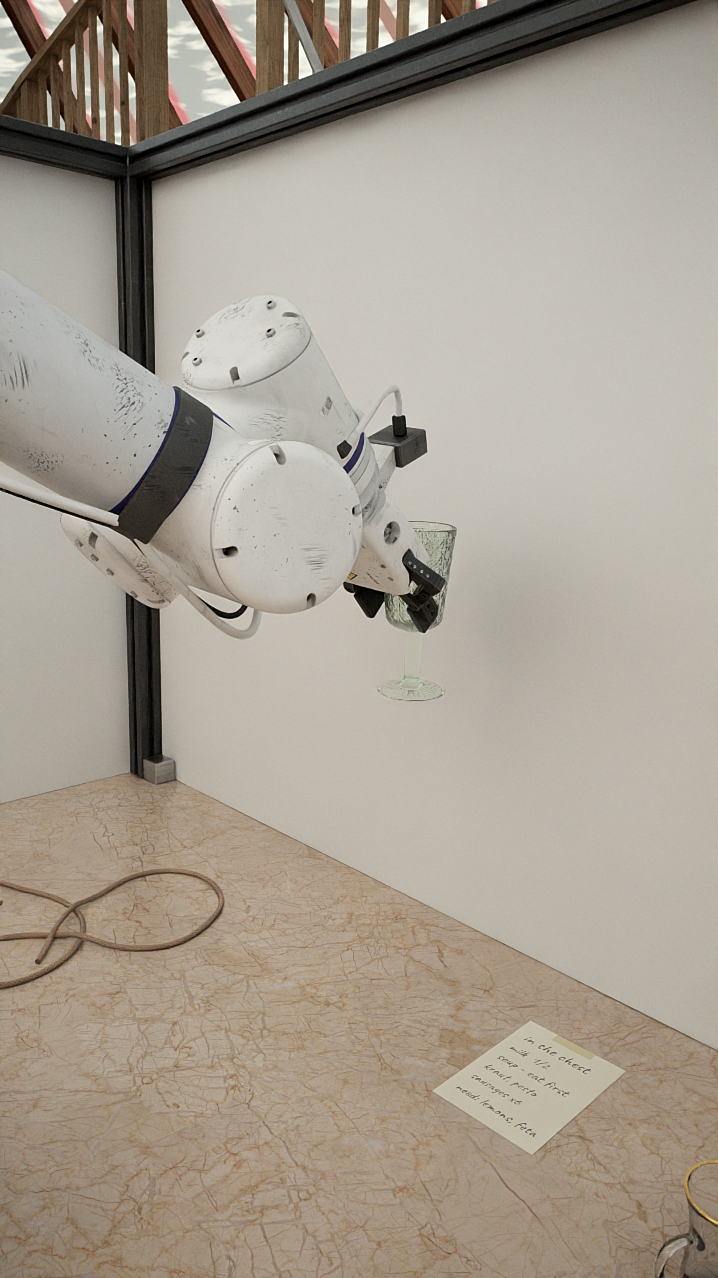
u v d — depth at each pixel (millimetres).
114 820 1390
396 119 1038
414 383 1067
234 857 1279
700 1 783
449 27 922
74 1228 676
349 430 732
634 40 829
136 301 1409
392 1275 645
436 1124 788
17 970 997
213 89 4011
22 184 1305
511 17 880
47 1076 834
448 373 1029
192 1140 763
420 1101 815
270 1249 663
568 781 981
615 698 927
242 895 1173
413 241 1042
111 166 1347
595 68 859
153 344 1440
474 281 988
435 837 1134
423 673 1114
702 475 834
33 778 1470
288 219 1186
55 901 1145
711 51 782
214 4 3607
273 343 655
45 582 1428
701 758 869
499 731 1041
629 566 898
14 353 458
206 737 1476
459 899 1118
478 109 957
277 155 1186
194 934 1069
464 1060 871
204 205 1309
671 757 891
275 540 527
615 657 922
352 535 555
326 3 3481
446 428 1041
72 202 1357
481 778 1069
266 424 672
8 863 1242
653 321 849
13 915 1109
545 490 957
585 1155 758
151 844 1312
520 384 962
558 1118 798
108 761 1558
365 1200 708
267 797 1377
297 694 1295
